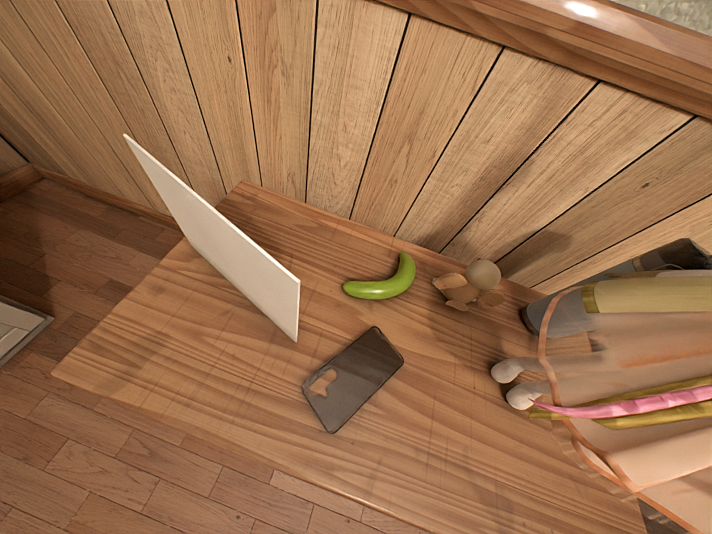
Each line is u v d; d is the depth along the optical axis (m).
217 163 0.642
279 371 0.351
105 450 0.616
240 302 0.397
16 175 0.952
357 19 0.330
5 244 0.854
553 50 0.290
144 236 0.976
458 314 0.465
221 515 0.592
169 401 0.308
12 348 0.676
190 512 0.585
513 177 0.428
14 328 0.651
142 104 0.564
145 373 0.319
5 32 0.526
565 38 0.276
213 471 0.633
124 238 0.954
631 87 0.293
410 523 0.288
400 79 0.368
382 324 0.423
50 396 0.653
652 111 0.307
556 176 0.404
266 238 0.479
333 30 0.347
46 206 0.967
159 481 0.604
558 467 0.350
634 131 0.328
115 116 0.623
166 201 0.331
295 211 0.535
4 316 0.619
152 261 0.923
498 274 0.388
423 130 0.414
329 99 0.424
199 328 0.363
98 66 0.520
